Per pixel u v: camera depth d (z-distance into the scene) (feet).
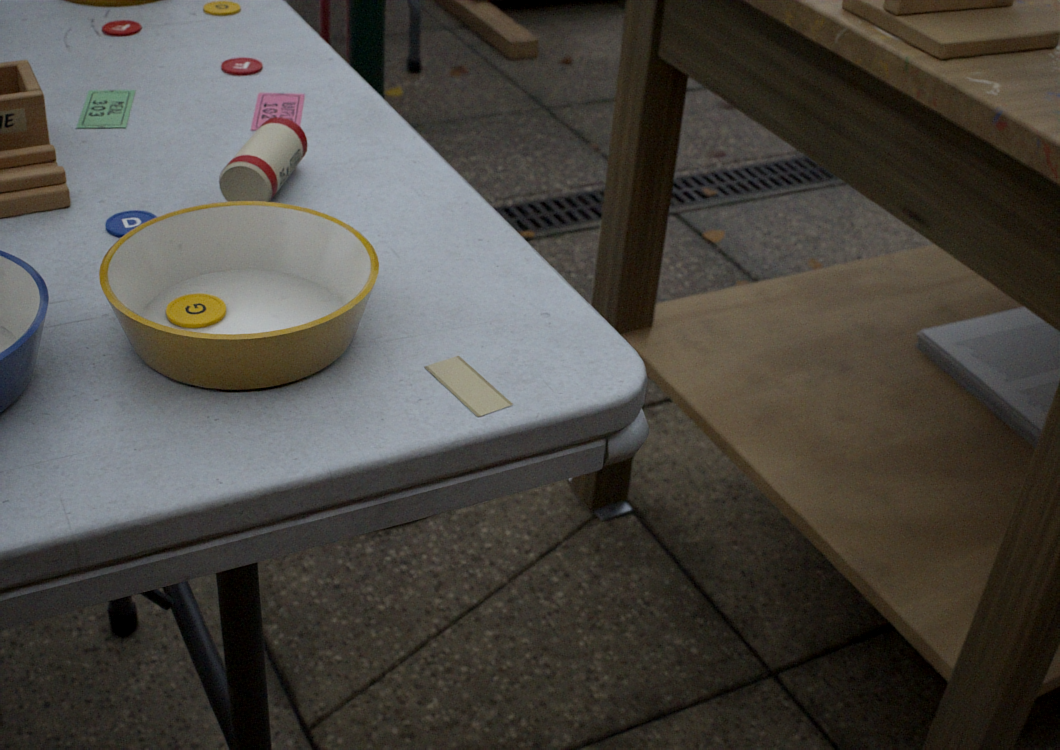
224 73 2.873
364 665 4.668
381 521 1.861
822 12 3.405
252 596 2.487
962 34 3.193
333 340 1.907
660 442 5.931
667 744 4.482
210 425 1.820
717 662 4.832
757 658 4.884
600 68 9.721
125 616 4.617
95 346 1.955
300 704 4.489
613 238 4.834
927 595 3.919
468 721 4.499
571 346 2.068
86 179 2.402
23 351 1.756
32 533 1.605
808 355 4.991
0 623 1.633
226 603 2.480
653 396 6.231
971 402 4.818
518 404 1.926
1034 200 3.067
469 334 2.072
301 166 2.516
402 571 5.092
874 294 5.430
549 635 4.878
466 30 10.164
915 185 3.420
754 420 4.605
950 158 3.285
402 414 1.881
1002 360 4.934
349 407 1.884
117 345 1.962
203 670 3.021
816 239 7.724
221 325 2.003
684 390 4.723
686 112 9.161
